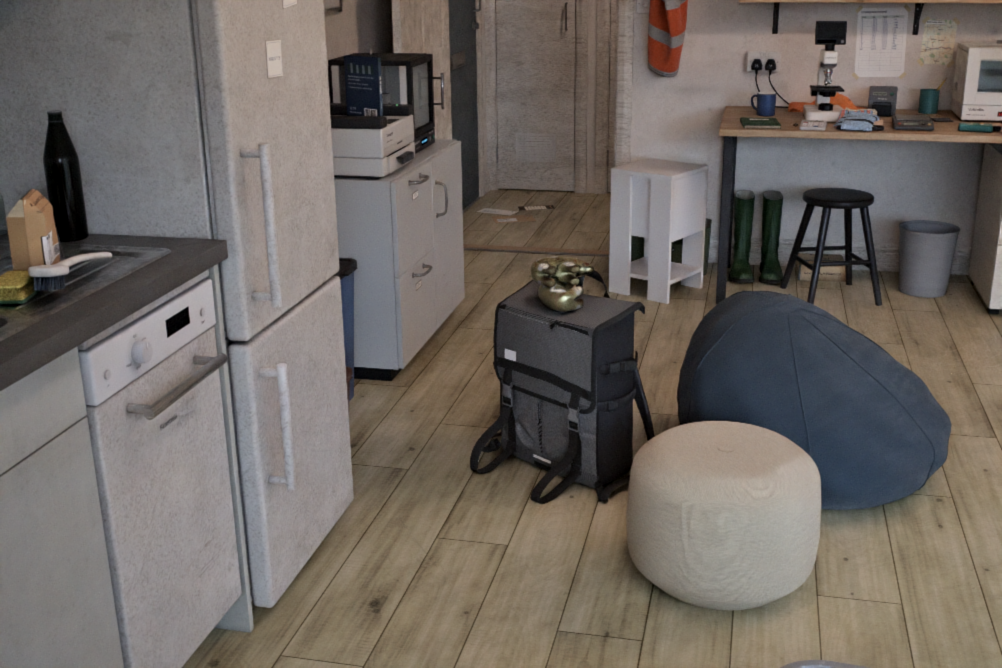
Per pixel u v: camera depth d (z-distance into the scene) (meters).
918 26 4.892
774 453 2.615
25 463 1.731
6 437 1.682
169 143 2.242
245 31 2.246
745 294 3.305
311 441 2.727
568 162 6.936
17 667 1.740
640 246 5.195
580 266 3.167
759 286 5.041
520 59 6.798
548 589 2.701
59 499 1.824
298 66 2.513
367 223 3.818
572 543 2.907
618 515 3.045
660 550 2.565
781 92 5.113
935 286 4.828
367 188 3.778
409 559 2.841
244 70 2.253
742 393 3.034
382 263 3.853
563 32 6.690
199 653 2.471
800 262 4.849
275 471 2.526
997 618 2.555
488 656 2.449
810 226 5.277
